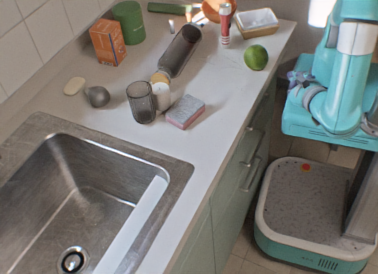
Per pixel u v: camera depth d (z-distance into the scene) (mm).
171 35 1284
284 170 1704
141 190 1049
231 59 1175
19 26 1028
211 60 1179
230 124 999
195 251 1093
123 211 1111
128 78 1155
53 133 1026
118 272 761
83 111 1076
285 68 2325
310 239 1484
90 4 1254
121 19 1191
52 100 1117
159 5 1352
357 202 1322
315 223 1526
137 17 1202
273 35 1238
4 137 1034
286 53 2247
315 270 1568
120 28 1160
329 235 1488
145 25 1336
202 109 1018
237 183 1351
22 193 993
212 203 1111
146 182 1007
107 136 1001
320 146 2089
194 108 1005
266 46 1203
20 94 1086
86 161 1081
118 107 1075
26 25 1048
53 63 1167
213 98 1068
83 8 1229
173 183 889
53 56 1171
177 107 1011
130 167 992
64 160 1094
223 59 1178
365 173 1275
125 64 1200
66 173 1124
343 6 707
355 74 704
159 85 1035
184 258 1011
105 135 1003
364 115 1005
